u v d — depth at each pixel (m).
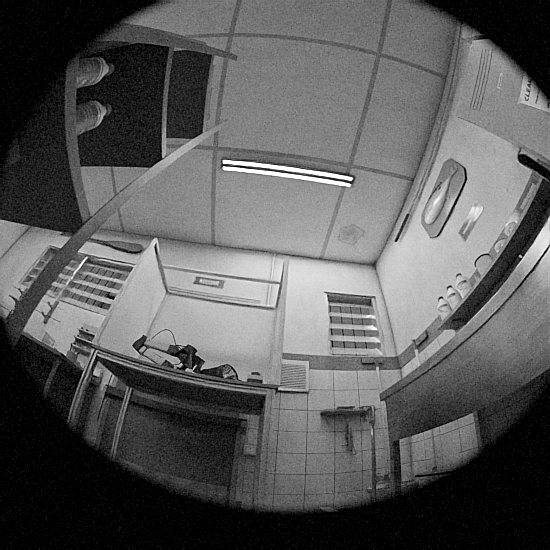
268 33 1.557
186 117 0.876
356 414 1.612
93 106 0.346
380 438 1.422
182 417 1.404
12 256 2.098
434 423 0.610
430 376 0.755
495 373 0.467
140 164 0.652
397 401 0.898
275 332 1.844
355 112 2.032
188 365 1.228
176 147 2.275
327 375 1.904
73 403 0.661
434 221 1.945
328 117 2.081
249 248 3.073
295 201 2.654
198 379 0.973
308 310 2.463
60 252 0.307
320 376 1.890
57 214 0.354
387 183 2.470
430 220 1.968
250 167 2.380
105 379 1.457
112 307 1.170
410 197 2.458
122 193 0.482
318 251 3.066
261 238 2.972
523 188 1.003
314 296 2.624
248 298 2.478
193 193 2.618
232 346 1.746
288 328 2.259
